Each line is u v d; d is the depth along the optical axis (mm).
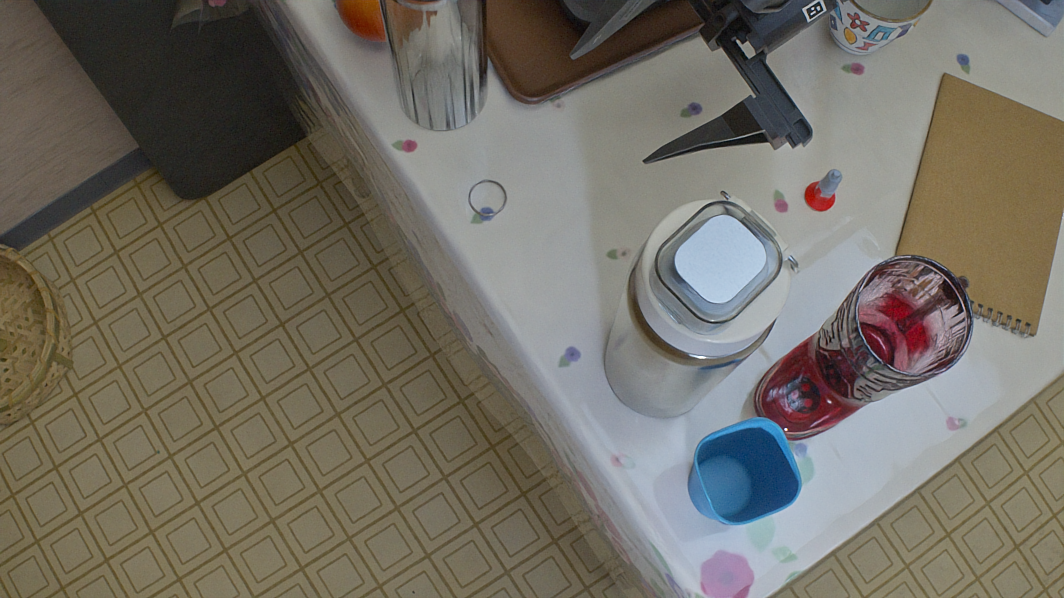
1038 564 1536
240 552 1538
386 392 1596
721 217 589
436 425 1585
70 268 1640
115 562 1532
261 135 1601
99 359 1605
